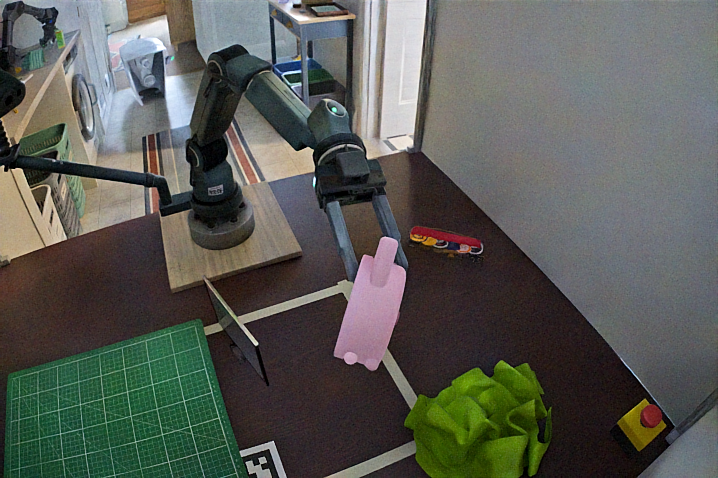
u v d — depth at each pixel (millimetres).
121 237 958
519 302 850
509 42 798
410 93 2708
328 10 2371
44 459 545
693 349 575
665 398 645
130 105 3293
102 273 871
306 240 967
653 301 647
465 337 787
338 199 531
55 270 869
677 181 549
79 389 658
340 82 2925
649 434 570
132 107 3260
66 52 1880
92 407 636
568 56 675
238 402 677
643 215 630
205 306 821
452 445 570
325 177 517
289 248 924
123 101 3368
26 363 680
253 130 2908
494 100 901
